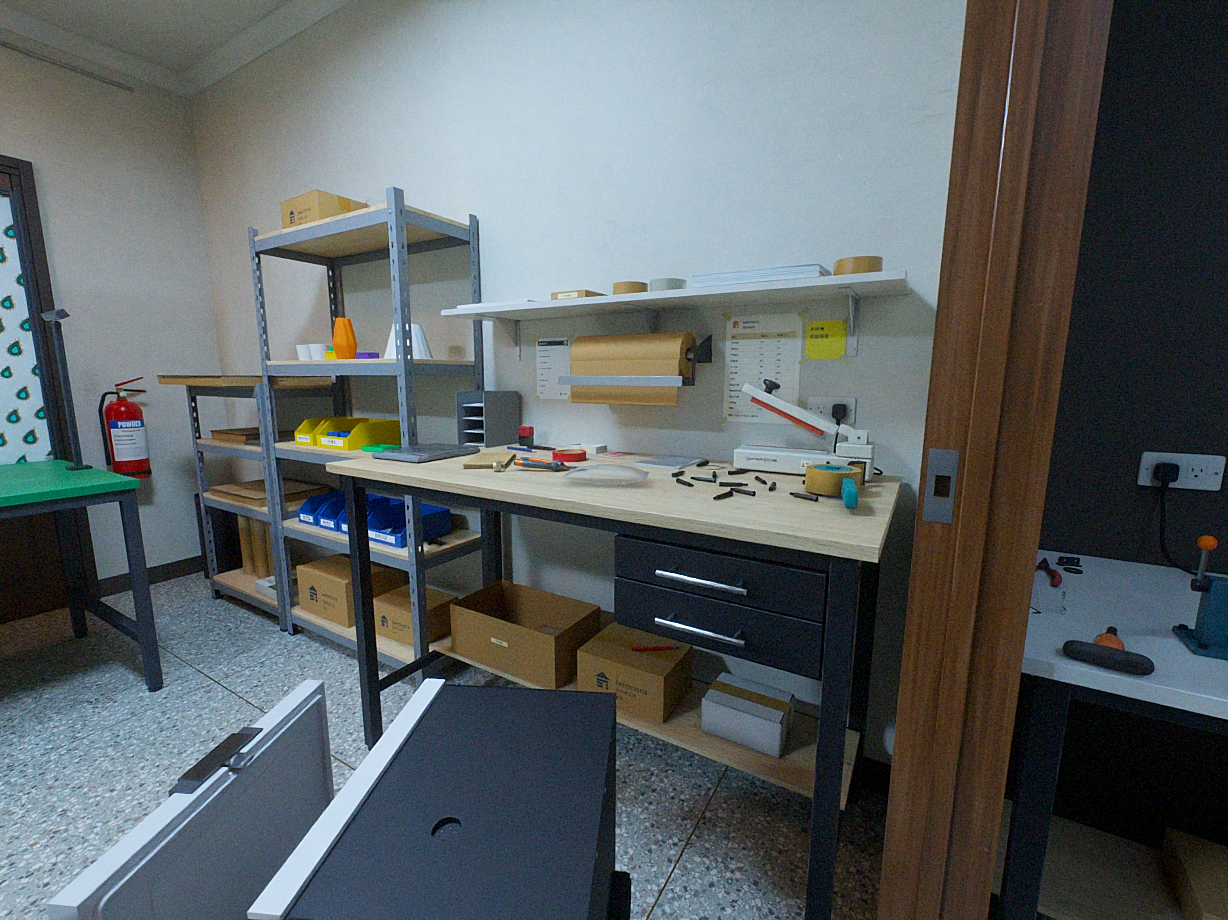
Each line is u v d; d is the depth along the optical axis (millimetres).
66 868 1231
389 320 2254
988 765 723
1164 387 1061
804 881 1207
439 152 1979
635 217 1605
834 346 1365
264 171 2585
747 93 1392
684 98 1480
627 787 1480
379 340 2306
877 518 921
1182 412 1053
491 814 697
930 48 1182
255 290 2105
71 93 2473
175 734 1691
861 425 1358
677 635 997
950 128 1182
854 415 1358
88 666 2082
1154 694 669
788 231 1386
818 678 888
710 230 1492
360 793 720
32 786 1475
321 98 2289
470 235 1895
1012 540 675
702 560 949
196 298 2956
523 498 1111
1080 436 1138
